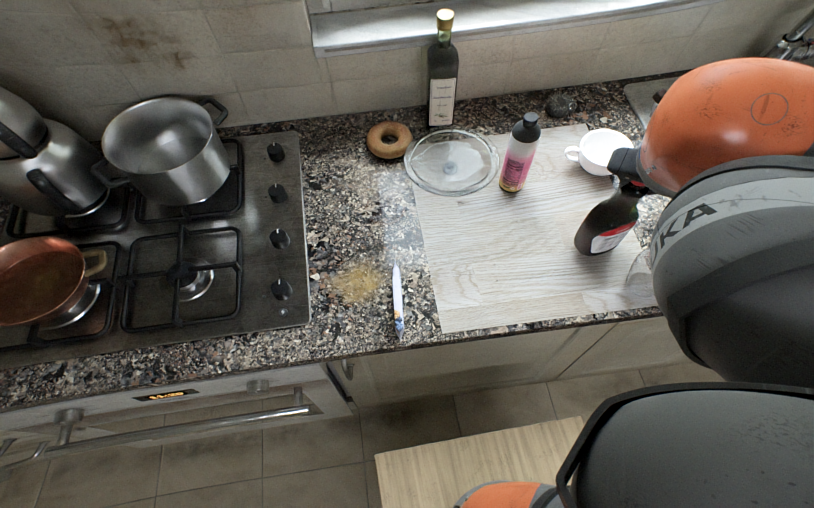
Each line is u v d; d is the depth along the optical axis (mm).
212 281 974
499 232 1014
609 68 1180
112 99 1069
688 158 451
